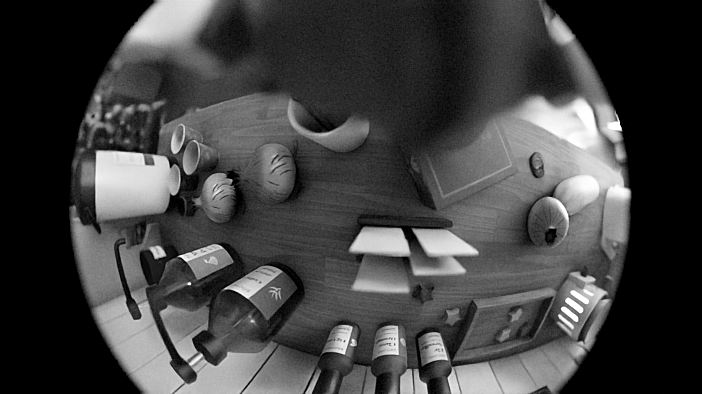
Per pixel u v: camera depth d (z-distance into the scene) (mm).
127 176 170
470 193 156
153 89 1449
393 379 144
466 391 167
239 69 1213
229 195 236
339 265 262
